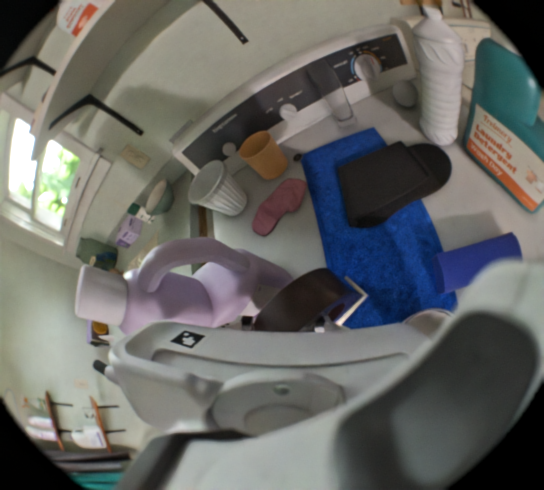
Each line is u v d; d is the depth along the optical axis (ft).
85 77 0.671
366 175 0.945
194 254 0.535
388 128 1.015
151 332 0.336
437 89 0.483
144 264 0.484
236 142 1.466
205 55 1.220
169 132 1.832
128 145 1.739
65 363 1.929
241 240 1.342
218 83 1.523
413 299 0.663
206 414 0.180
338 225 0.994
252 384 0.191
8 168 0.912
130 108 1.402
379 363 0.248
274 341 0.352
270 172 1.322
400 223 0.810
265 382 0.190
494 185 0.511
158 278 0.490
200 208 2.337
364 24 0.993
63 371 1.758
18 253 1.779
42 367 1.300
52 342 1.900
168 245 0.508
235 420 0.195
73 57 0.328
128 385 0.182
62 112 0.709
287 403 0.188
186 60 1.207
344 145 1.146
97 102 1.132
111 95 1.174
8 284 1.285
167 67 1.200
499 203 0.479
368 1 0.696
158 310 0.486
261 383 0.190
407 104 0.903
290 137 1.476
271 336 0.373
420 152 0.814
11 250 1.576
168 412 0.176
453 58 0.266
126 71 1.045
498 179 0.466
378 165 0.922
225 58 1.302
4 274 1.230
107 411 2.053
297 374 0.198
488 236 0.505
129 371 0.182
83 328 2.866
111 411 2.140
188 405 0.172
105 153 1.688
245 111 1.278
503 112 0.220
